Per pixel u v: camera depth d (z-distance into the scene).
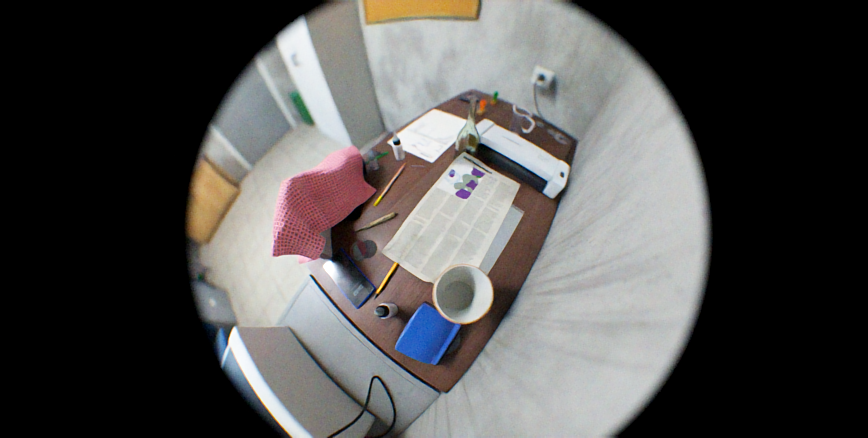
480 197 0.484
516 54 0.514
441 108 0.676
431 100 1.039
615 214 0.183
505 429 0.108
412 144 0.566
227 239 1.091
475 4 0.349
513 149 0.471
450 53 0.665
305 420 0.138
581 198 0.343
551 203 0.496
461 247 0.426
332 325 0.370
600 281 0.154
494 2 0.319
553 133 0.656
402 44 0.708
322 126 1.510
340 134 1.398
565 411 0.078
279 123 1.565
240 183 1.420
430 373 0.313
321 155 1.543
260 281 0.988
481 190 0.494
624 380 0.055
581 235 0.262
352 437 0.171
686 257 0.053
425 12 0.458
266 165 1.527
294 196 0.278
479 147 0.521
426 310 0.305
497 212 0.468
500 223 0.456
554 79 0.518
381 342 0.334
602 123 0.389
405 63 0.842
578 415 0.065
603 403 0.056
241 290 0.919
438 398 0.313
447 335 0.314
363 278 0.380
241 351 0.148
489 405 0.166
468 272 0.326
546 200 0.499
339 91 0.954
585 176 0.379
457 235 0.438
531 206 0.486
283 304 0.950
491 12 0.372
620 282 0.121
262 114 1.234
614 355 0.079
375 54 0.845
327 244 0.394
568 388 0.096
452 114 0.657
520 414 0.114
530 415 0.103
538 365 0.158
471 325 0.359
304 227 0.271
